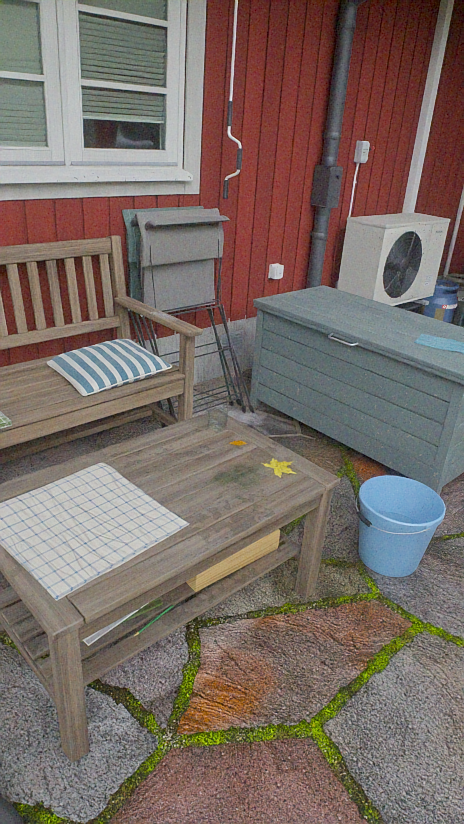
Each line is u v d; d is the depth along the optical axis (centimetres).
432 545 215.6
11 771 131.3
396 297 377.6
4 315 230.5
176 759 136.8
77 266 255.2
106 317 263.0
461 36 382.5
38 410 201.8
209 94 267.6
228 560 168.4
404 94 364.8
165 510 148.9
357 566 202.1
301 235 348.7
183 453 175.4
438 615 184.0
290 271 354.3
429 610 185.7
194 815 125.7
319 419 278.0
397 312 281.2
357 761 138.9
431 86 372.1
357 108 339.8
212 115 273.2
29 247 230.0
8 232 228.8
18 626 148.8
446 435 227.7
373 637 174.2
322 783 133.8
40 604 118.1
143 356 232.3
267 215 322.9
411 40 349.7
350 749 141.6
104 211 254.1
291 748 141.1
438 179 429.4
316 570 183.8
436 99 390.0
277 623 176.7
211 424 193.3
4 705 146.0
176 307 282.6
